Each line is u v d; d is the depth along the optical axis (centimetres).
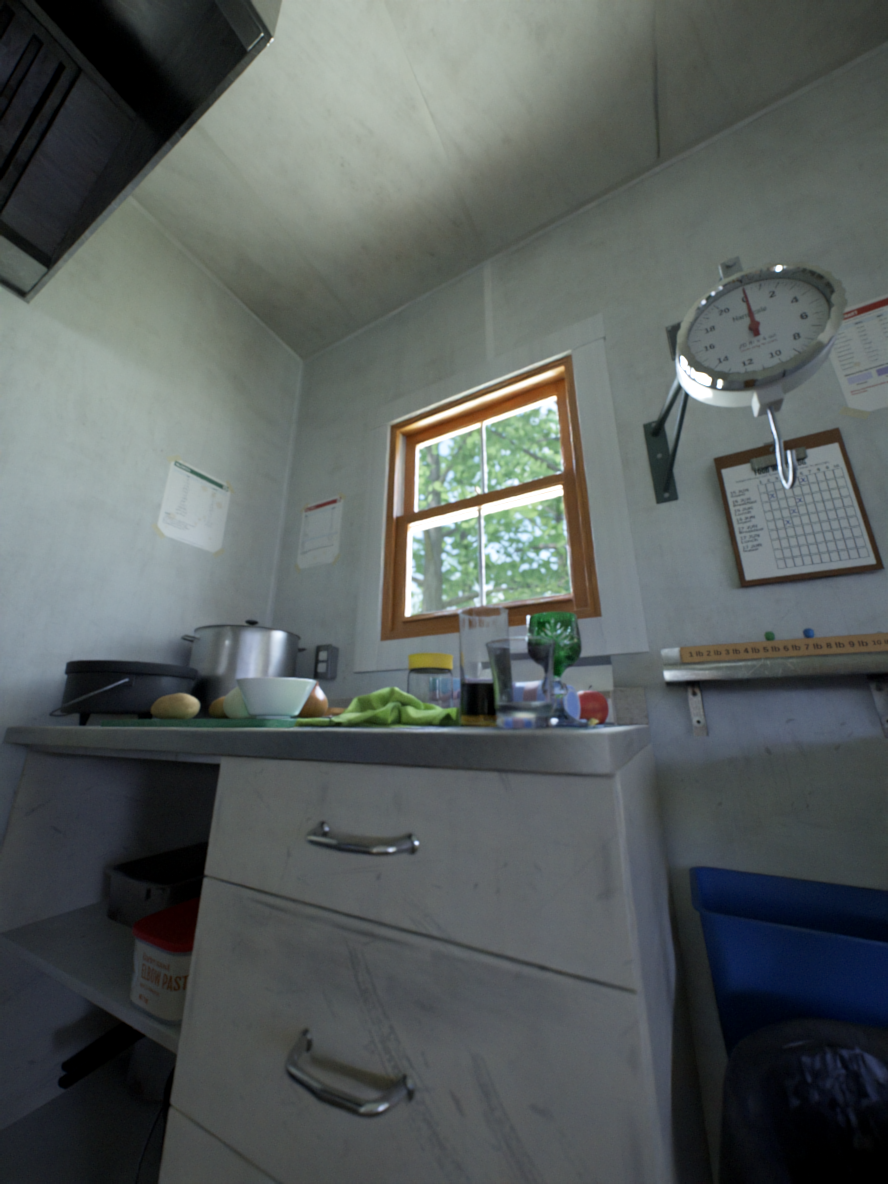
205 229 147.7
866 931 67.3
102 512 118.1
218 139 124.8
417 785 45.7
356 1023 42.1
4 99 91.4
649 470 107.3
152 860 104.4
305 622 153.1
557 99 117.0
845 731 77.2
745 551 90.7
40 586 104.0
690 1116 52.1
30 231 100.7
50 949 81.2
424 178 133.9
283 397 186.7
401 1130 37.6
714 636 91.0
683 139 125.1
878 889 68.6
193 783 126.2
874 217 97.7
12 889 90.1
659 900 55.8
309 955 46.5
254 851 54.1
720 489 96.1
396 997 40.9
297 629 154.1
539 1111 33.3
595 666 100.5
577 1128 32.0
